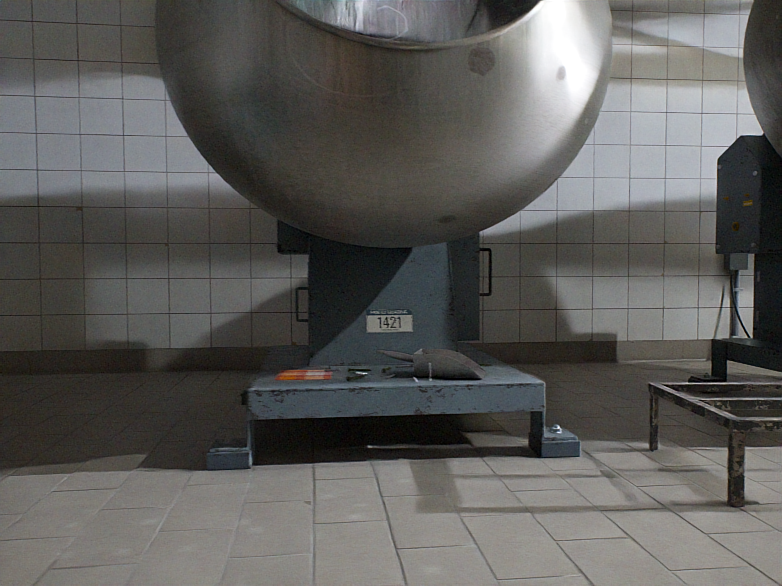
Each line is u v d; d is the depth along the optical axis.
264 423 2.228
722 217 2.842
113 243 3.293
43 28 3.215
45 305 3.267
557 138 1.673
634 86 3.568
